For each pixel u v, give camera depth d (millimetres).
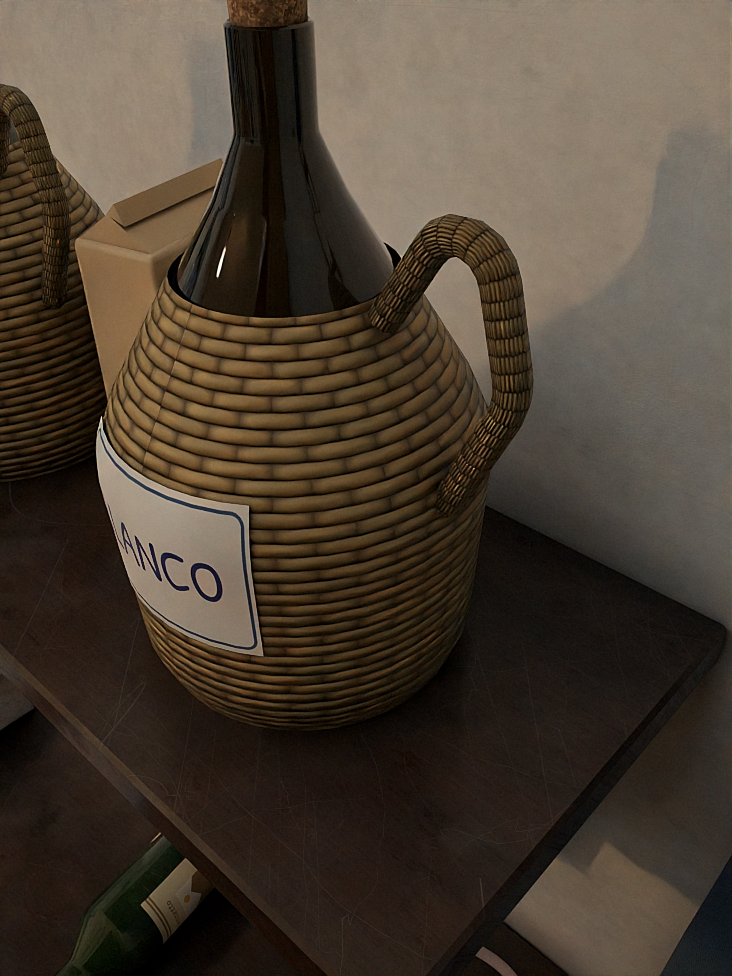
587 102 447
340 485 378
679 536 527
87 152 782
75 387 632
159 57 658
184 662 456
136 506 400
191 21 618
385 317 371
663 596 547
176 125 680
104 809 982
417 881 402
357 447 379
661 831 657
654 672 499
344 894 397
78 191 627
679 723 595
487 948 855
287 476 374
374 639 428
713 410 475
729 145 409
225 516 379
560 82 452
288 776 447
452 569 439
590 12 426
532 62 458
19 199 576
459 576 450
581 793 437
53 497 637
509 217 509
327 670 432
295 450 374
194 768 452
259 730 470
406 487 390
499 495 617
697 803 617
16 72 803
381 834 421
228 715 475
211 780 446
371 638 426
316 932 384
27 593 557
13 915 887
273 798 437
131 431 402
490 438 360
